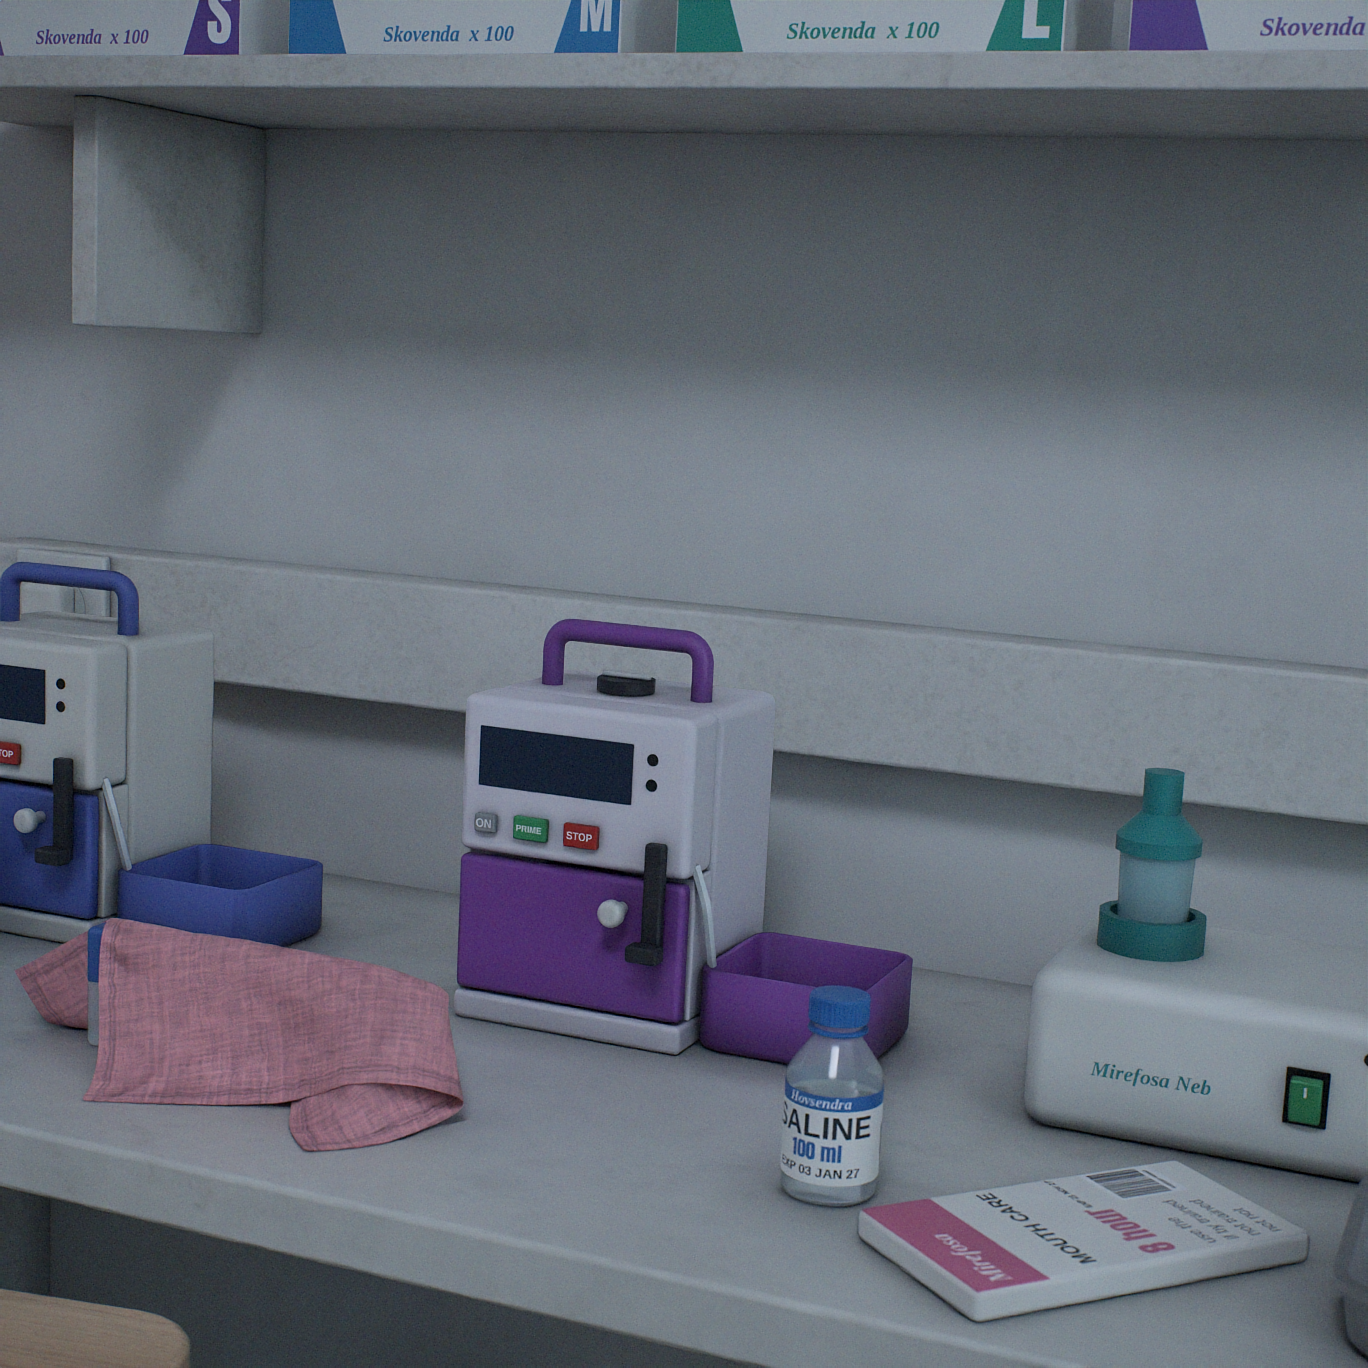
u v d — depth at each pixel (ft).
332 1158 3.596
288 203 5.321
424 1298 5.547
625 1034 4.232
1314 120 4.053
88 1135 3.642
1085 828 4.737
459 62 4.231
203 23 4.670
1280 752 4.395
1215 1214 3.410
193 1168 3.533
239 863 5.004
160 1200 3.562
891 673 4.693
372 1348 5.627
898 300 4.758
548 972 4.282
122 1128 3.682
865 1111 3.477
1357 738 4.333
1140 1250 3.255
